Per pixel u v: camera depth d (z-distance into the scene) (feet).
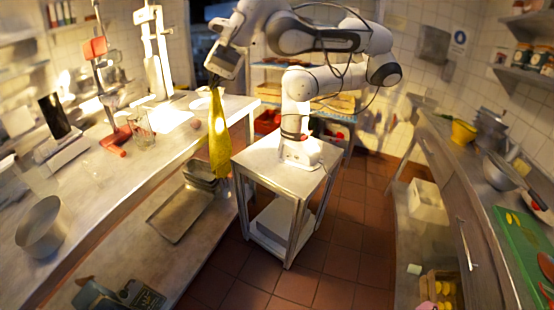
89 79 4.492
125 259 2.815
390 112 5.831
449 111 4.729
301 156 2.497
